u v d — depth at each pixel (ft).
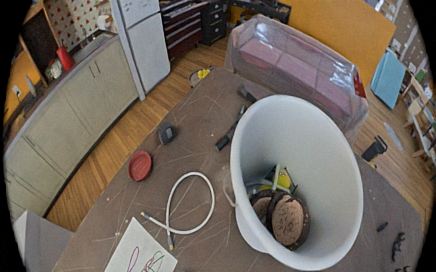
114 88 5.041
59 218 3.460
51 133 3.050
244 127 0.887
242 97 2.404
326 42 7.599
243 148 1.007
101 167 4.762
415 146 5.684
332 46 7.450
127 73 5.327
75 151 4.173
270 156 1.467
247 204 0.646
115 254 1.180
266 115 1.076
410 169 4.679
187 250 1.294
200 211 1.498
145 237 1.317
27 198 2.363
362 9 4.846
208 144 1.924
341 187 0.837
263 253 1.285
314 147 1.121
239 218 1.149
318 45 5.741
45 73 2.857
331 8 6.171
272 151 1.414
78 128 4.069
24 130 2.025
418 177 4.319
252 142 1.176
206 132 2.022
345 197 0.766
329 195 0.957
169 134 1.862
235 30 5.941
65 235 2.673
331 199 0.919
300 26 8.199
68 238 2.752
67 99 3.330
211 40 9.230
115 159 4.979
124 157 5.043
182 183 1.648
